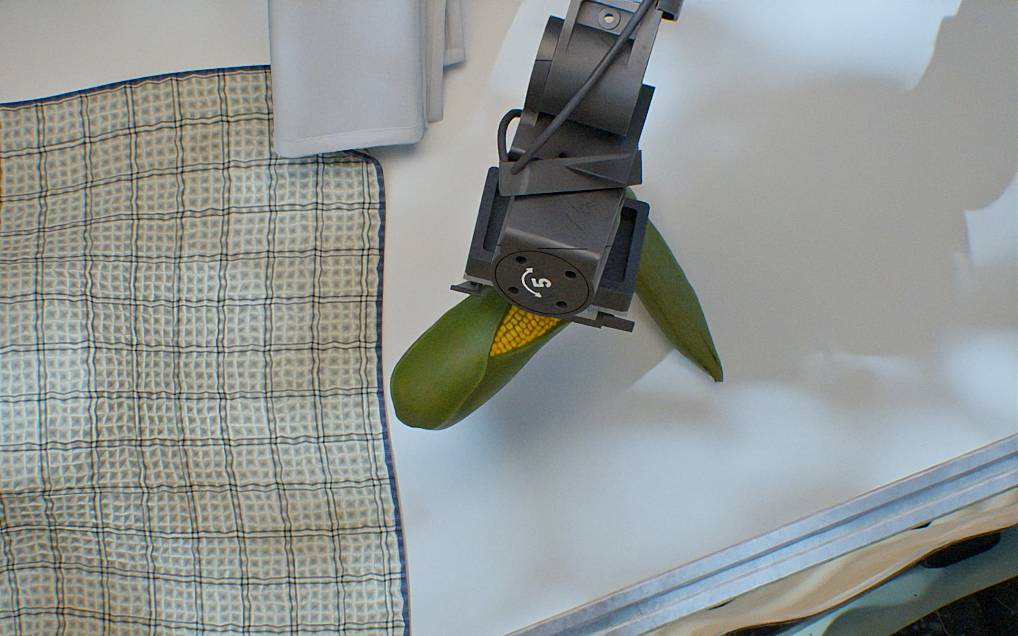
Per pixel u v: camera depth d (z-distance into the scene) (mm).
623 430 1985
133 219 1985
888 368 1988
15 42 2013
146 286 1972
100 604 1973
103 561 1969
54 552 1966
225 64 2011
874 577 1235
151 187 1999
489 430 1986
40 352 1930
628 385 1988
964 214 1998
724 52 2010
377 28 1926
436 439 1985
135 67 2011
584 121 1646
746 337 1991
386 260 1997
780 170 2002
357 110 1949
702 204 2000
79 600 1973
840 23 2012
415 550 1978
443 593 1975
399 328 1993
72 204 1991
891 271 1995
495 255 1659
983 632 2694
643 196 2001
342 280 1994
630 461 1983
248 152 2003
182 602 1973
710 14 2013
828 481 1981
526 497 1981
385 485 1980
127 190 1995
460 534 1979
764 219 1999
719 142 2004
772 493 1980
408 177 2003
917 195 2000
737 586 1187
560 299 1670
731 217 1999
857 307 1993
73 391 1926
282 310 1992
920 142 2003
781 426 1985
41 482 1925
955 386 1987
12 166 2002
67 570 1971
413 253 1998
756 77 2008
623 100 1626
